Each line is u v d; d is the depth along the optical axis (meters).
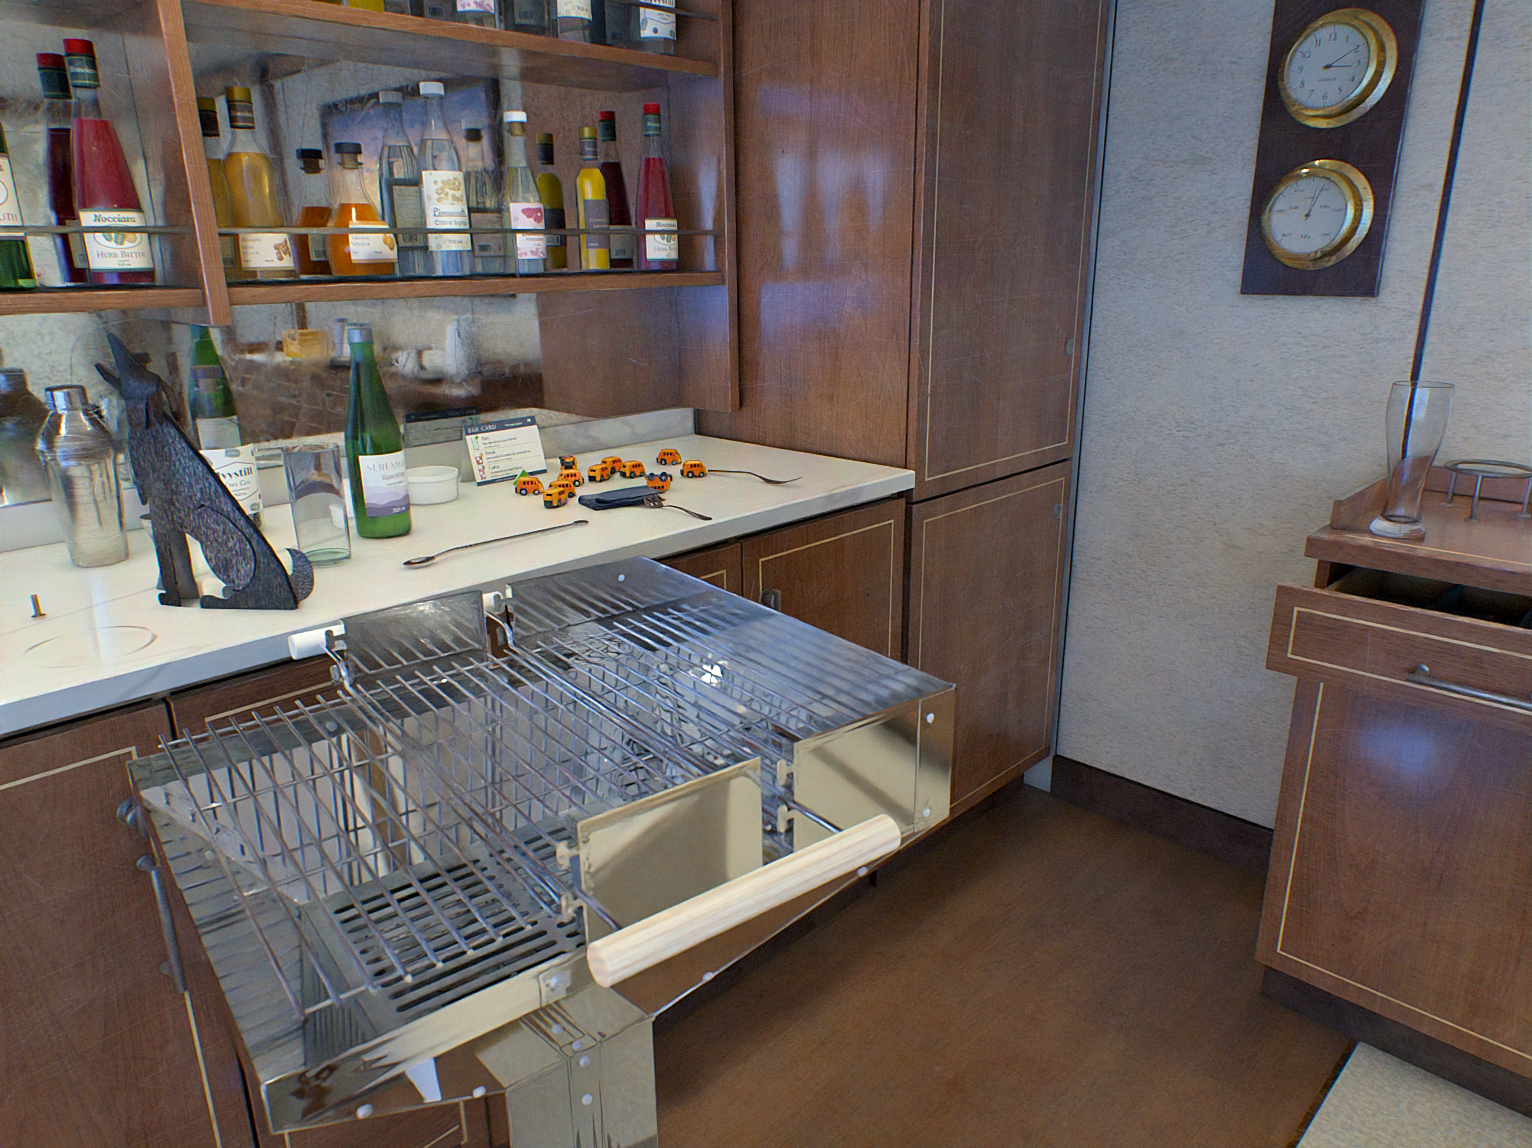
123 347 1.114
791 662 1.007
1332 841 1.681
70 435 1.294
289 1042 0.679
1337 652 1.457
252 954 0.771
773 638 1.023
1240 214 1.992
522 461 1.861
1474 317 1.771
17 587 1.272
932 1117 1.643
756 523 1.611
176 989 1.094
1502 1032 1.568
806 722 0.928
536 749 0.884
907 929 2.097
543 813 1.095
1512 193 1.698
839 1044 1.796
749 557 1.645
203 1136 1.191
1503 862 1.515
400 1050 0.603
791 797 0.756
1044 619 2.395
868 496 1.799
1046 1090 1.693
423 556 1.384
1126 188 2.132
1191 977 1.951
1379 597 1.762
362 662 1.028
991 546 2.162
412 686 1.066
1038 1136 1.606
